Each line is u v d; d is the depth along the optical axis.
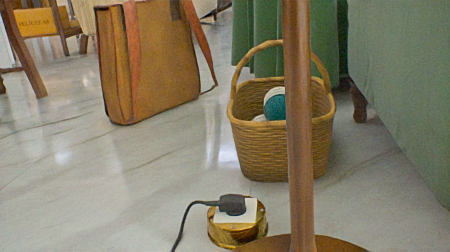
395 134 0.619
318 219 0.683
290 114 0.388
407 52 0.529
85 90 1.716
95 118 1.335
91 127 1.253
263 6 1.283
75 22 2.950
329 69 1.173
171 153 1.004
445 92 0.430
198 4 2.807
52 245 0.690
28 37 2.675
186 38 1.331
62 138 1.186
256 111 1.061
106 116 1.343
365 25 0.795
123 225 0.725
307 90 0.376
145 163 0.964
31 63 1.639
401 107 0.572
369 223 0.658
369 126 1.037
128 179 0.894
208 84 1.601
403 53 0.546
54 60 2.551
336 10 1.128
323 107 0.946
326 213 0.697
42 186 0.905
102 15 1.139
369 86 0.788
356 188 0.763
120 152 1.043
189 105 1.364
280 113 0.858
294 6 0.346
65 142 1.152
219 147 1.008
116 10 1.122
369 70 0.773
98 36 1.208
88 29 2.594
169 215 0.741
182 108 1.341
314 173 0.797
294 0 0.344
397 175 0.792
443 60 0.425
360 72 0.859
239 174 0.863
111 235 0.700
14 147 1.156
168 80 1.307
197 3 2.773
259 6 1.290
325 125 0.750
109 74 1.185
